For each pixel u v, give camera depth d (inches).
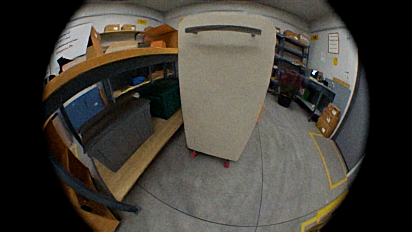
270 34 8.57
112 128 13.98
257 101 14.76
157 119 36.48
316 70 46.63
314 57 46.95
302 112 62.84
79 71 2.80
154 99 30.20
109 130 13.05
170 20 94.57
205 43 12.69
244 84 14.18
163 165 27.29
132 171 16.53
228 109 17.50
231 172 26.45
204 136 23.57
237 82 14.43
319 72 43.97
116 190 10.22
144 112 23.29
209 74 15.30
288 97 67.67
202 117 20.57
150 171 24.32
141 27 70.89
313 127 42.63
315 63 47.97
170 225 10.56
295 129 43.00
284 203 12.62
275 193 17.01
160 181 22.10
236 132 19.59
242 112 16.80
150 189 18.94
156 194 18.07
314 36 32.89
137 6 44.33
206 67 14.82
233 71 13.74
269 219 9.90
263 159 29.56
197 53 13.97
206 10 76.84
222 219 13.27
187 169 27.18
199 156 31.95
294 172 21.13
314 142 30.67
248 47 11.00
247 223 10.94
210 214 14.79
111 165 13.08
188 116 21.84
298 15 32.42
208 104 18.41
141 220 9.09
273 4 40.33
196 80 16.64
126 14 40.49
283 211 10.27
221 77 14.91
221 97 16.76
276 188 18.44
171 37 24.09
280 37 65.88
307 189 12.25
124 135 17.57
